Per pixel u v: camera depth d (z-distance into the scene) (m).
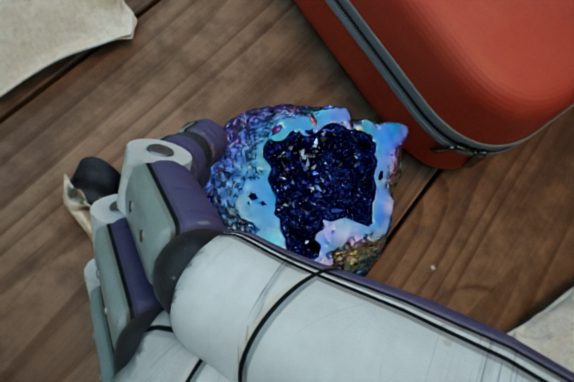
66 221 0.214
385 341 0.059
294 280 0.066
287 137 0.201
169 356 0.073
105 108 0.233
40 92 0.231
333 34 0.250
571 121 0.303
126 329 0.083
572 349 0.228
